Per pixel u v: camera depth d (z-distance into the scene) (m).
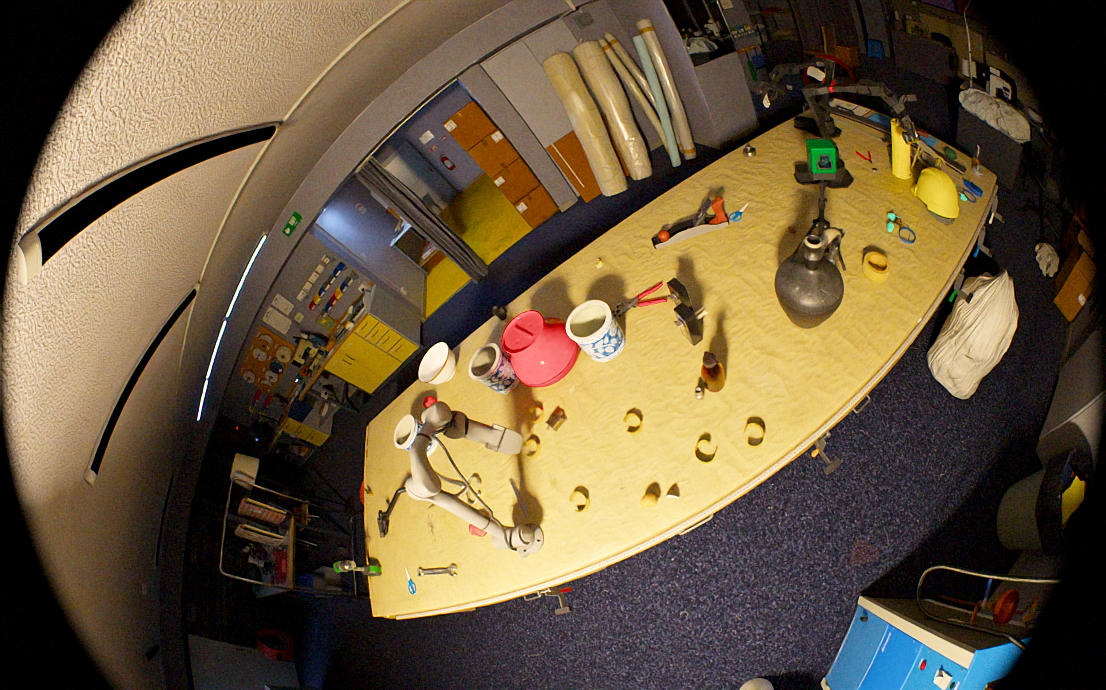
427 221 3.028
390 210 4.590
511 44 2.039
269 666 1.823
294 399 3.621
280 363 3.493
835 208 0.833
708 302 1.004
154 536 0.948
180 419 1.658
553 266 3.050
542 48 2.128
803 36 2.024
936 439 0.729
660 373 0.985
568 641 1.309
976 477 0.459
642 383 1.004
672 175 2.797
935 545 0.510
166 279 0.584
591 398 1.085
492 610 1.628
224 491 4.518
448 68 1.814
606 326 0.990
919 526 0.627
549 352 1.099
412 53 1.365
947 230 0.466
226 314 2.125
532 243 3.516
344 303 3.453
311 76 0.649
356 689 1.633
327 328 3.496
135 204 0.209
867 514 0.855
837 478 1.036
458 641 1.591
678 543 1.344
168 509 1.579
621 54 2.207
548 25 1.949
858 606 0.623
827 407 0.635
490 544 0.996
